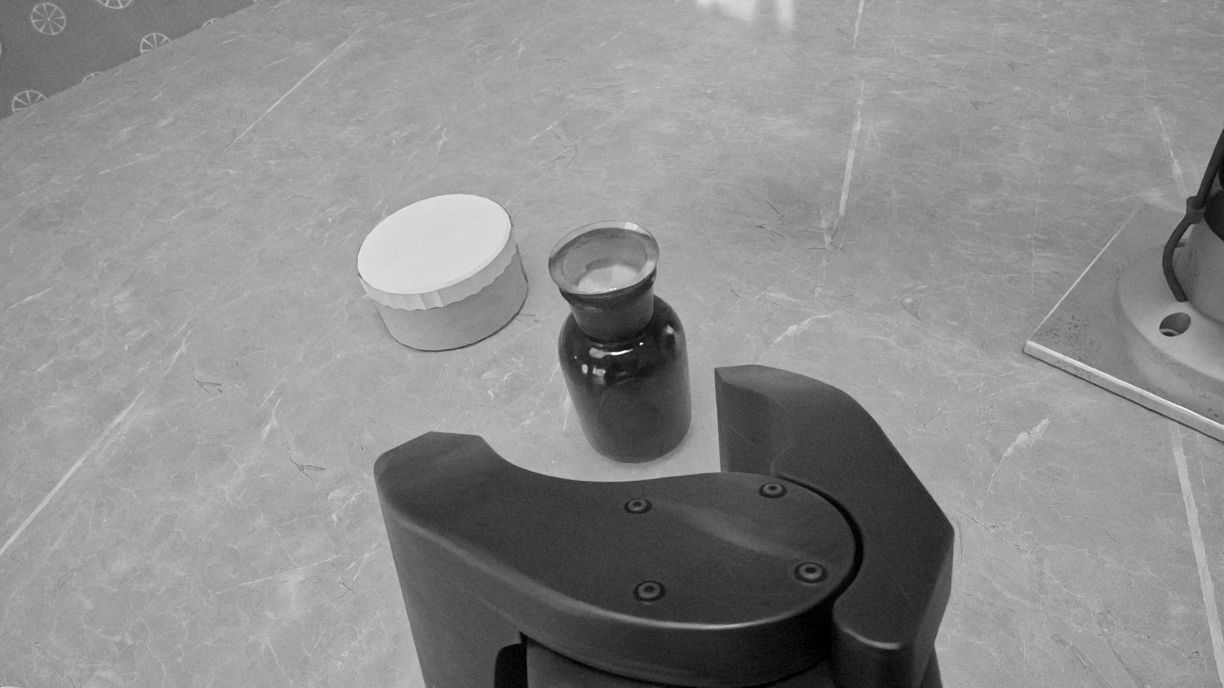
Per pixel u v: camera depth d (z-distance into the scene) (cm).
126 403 46.8
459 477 15.5
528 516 13.5
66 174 70.9
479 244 44.0
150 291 54.9
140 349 50.4
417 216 47.1
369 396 43.8
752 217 49.6
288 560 36.9
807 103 58.2
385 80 73.4
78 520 40.8
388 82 73.0
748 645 10.5
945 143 51.9
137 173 68.5
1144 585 29.6
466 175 58.8
